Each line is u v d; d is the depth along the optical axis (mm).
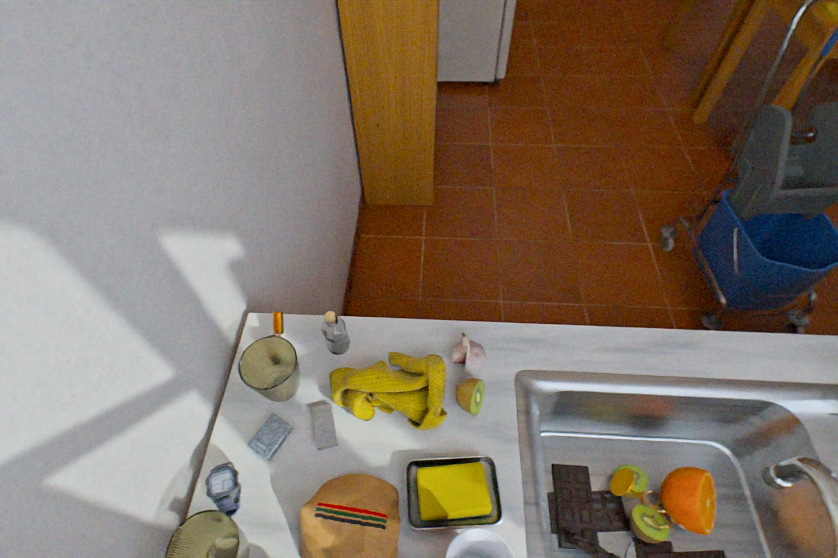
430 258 2057
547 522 641
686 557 755
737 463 843
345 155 1802
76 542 482
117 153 523
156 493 621
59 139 442
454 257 2056
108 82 505
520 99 2725
